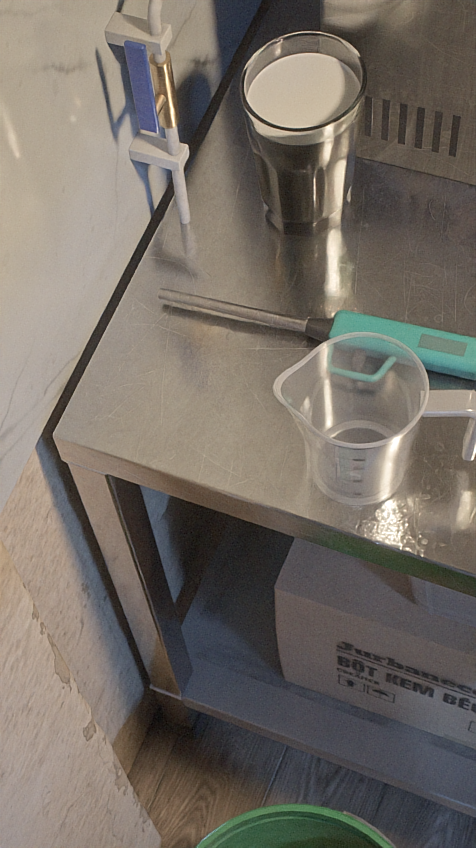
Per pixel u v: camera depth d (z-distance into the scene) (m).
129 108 1.059
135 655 1.636
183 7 1.090
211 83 1.205
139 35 0.964
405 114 1.077
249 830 1.543
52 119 0.944
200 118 1.210
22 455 1.096
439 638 1.337
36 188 0.957
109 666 1.548
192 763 1.799
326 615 1.388
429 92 1.047
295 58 1.044
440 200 1.118
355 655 1.452
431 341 1.045
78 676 1.452
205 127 1.241
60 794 1.098
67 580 1.314
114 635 1.525
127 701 1.674
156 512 1.513
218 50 1.194
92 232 1.074
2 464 1.065
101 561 1.391
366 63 1.047
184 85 1.148
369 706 1.594
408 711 1.548
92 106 0.996
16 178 0.924
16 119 0.896
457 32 0.983
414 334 1.050
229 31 1.203
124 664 1.604
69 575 1.314
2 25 0.839
